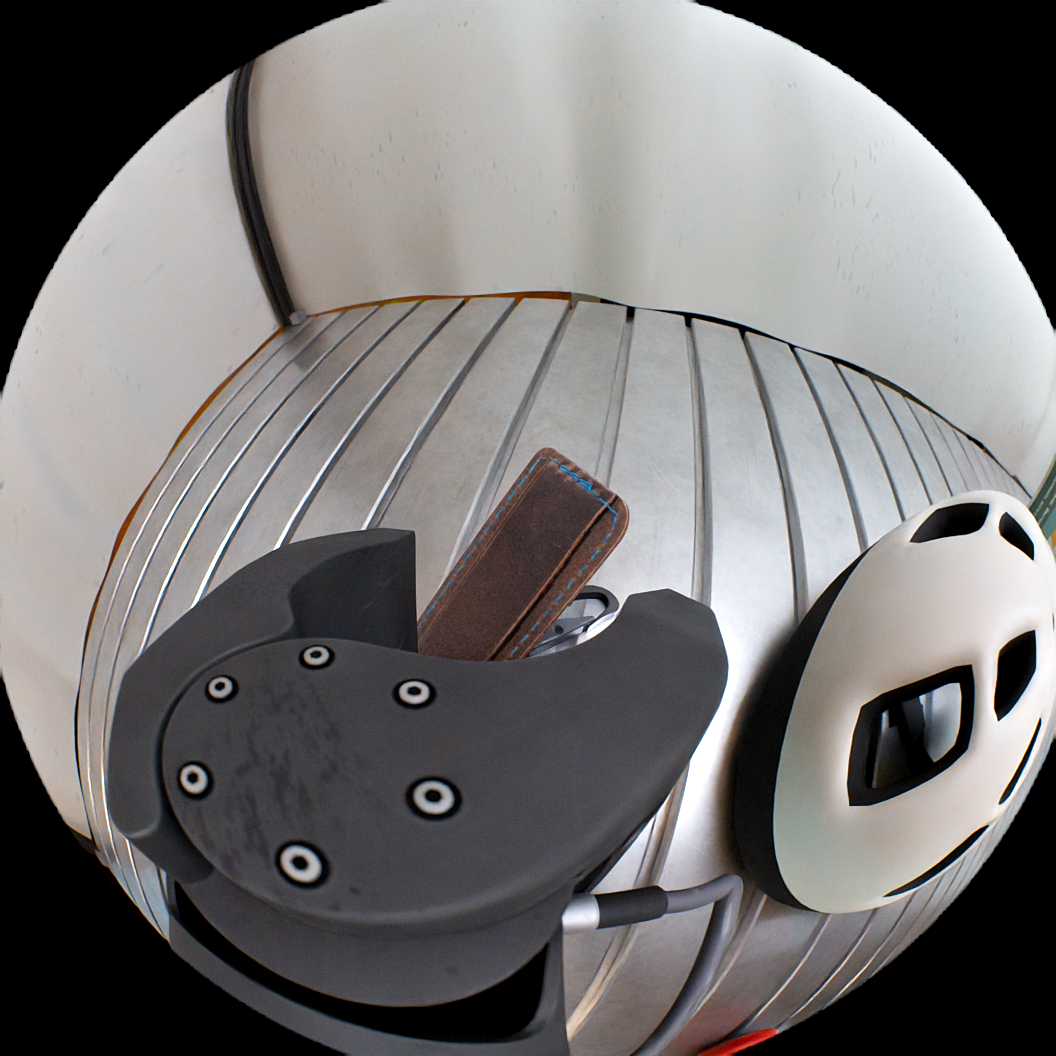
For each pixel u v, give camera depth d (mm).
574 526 130
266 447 266
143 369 221
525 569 136
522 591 136
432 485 227
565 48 96
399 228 323
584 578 130
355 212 297
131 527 238
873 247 175
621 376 297
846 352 303
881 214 132
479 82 144
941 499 201
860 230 167
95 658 151
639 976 71
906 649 70
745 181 196
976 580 53
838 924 53
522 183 263
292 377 327
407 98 158
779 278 270
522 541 138
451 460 237
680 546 195
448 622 148
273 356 371
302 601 67
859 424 249
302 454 255
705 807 124
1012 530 52
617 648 60
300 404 294
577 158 232
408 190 276
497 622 138
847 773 69
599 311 344
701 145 174
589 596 180
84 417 142
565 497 133
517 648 137
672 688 51
